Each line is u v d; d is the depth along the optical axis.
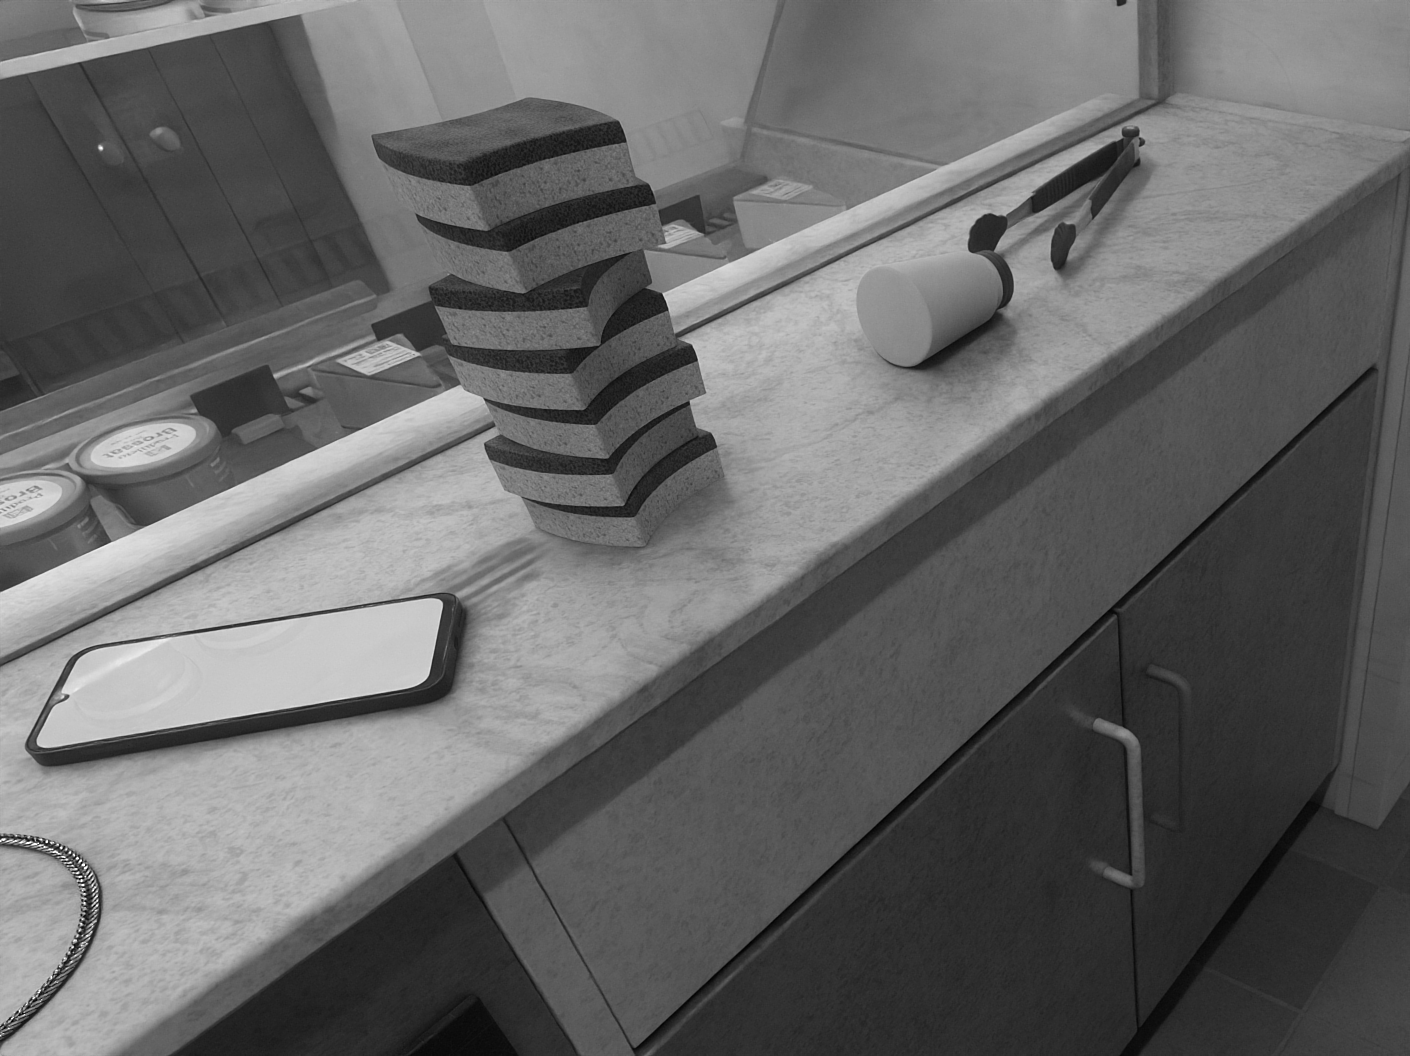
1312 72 1.164
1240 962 1.588
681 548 0.646
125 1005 0.436
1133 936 1.261
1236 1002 1.542
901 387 0.778
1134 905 1.226
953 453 0.718
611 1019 0.647
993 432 0.736
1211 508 1.059
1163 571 1.011
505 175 0.525
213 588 0.620
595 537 0.645
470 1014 0.560
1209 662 1.165
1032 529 0.827
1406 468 1.369
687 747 0.623
